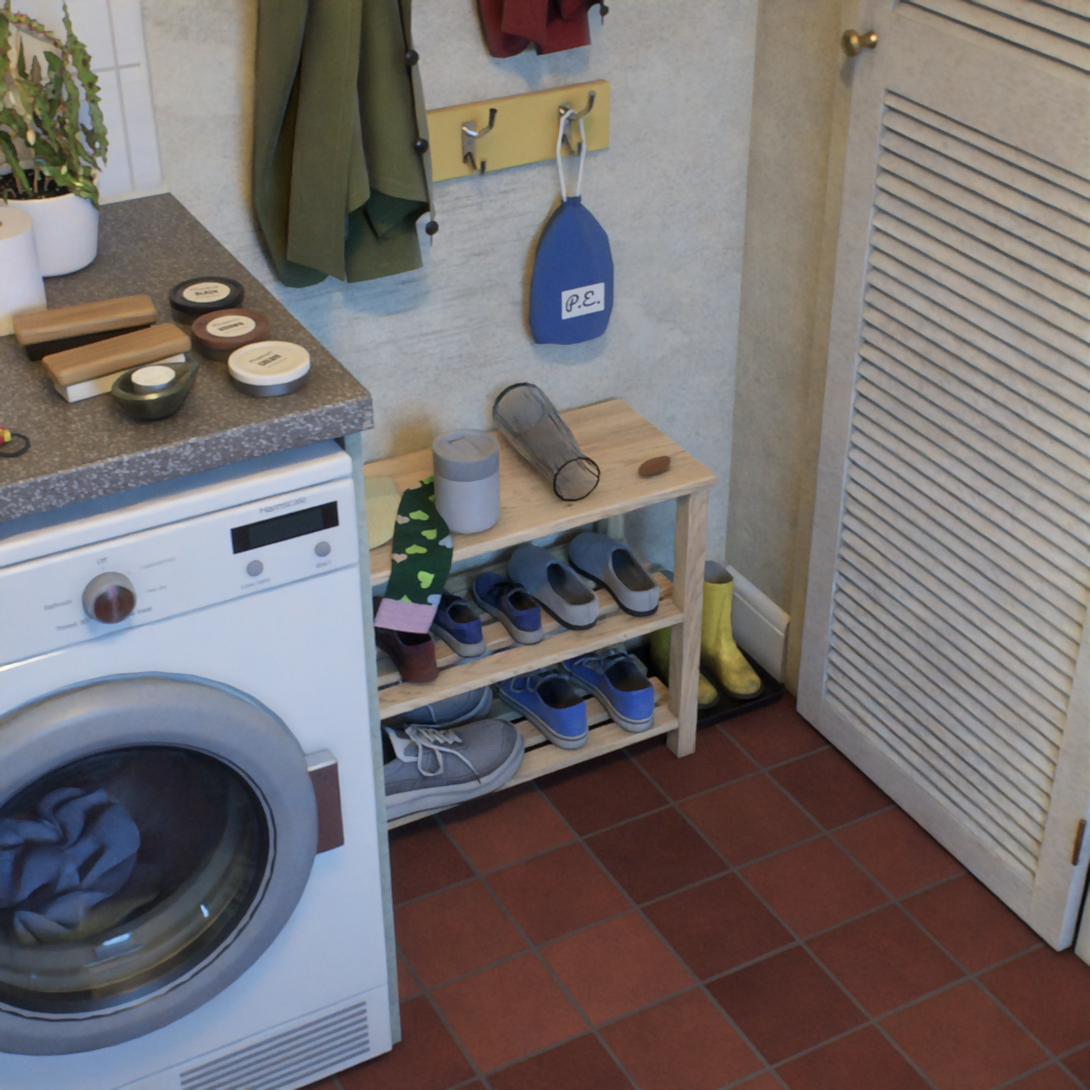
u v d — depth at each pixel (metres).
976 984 2.280
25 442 1.612
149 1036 1.956
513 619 2.463
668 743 2.677
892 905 2.400
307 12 1.984
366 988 2.088
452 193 2.330
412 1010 2.245
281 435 1.661
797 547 2.662
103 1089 1.961
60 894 2.032
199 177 2.151
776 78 2.427
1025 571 2.178
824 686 2.651
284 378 1.675
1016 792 2.310
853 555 2.500
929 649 2.398
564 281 2.400
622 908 2.397
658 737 2.705
